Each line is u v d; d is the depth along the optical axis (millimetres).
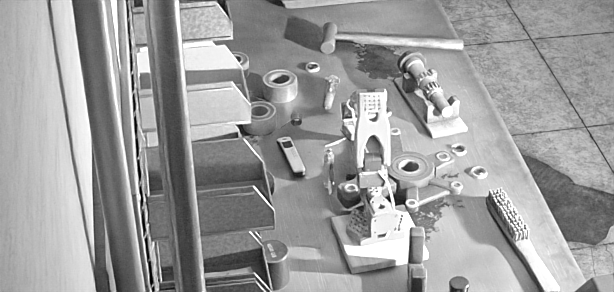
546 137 3846
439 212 2133
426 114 2337
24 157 441
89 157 827
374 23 2701
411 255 1956
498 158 2267
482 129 2348
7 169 389
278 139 2308
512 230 2042
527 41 4357
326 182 2187
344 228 2073
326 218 2124
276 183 2210
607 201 3568
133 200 1252
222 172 1515
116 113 674
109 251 808
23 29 481
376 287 1971
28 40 497
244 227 1444
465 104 2422
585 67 4205
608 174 3675
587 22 4477
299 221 2117
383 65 2549
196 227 1007
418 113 2376
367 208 2028
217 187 1518
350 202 2112
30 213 440
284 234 2088
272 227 1452
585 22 4477
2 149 382
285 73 2456
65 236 574
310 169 2245
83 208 715
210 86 1595
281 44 2628
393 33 2663
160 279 1562
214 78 1710
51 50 607
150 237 1397
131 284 751
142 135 1649
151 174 1496
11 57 431
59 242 540
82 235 682
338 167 2249
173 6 870
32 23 521
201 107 1614
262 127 2328
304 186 2202
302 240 2074
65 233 575
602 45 4333
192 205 989
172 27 880
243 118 1638
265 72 2532
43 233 477
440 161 2202
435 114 2337
